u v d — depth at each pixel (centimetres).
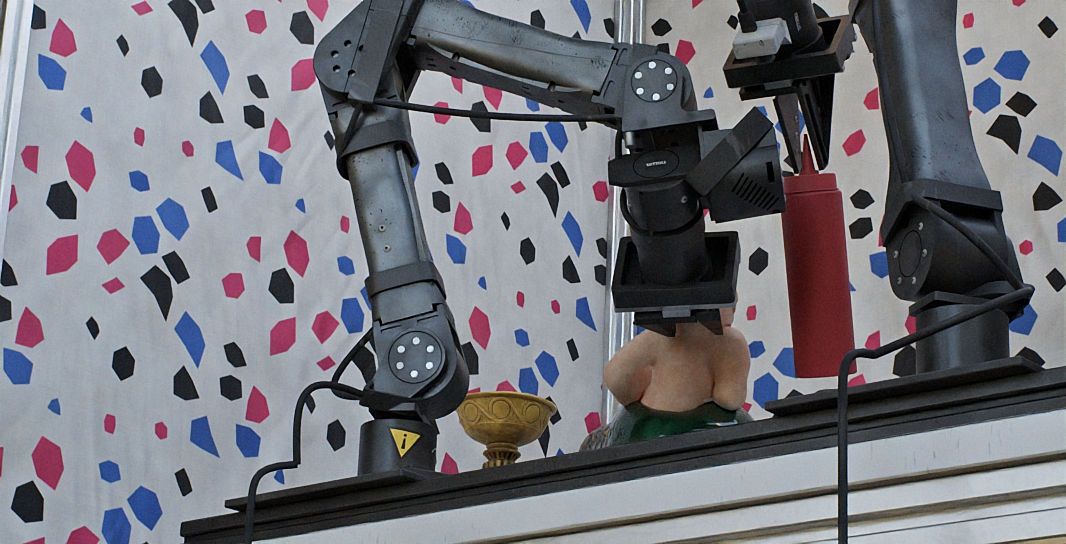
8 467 224.3
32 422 227.5
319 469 255.6
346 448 259.4
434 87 282.0
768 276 287.9
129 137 243.7
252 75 259.0
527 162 292.9
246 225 254.1
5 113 228.9
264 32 261.7
